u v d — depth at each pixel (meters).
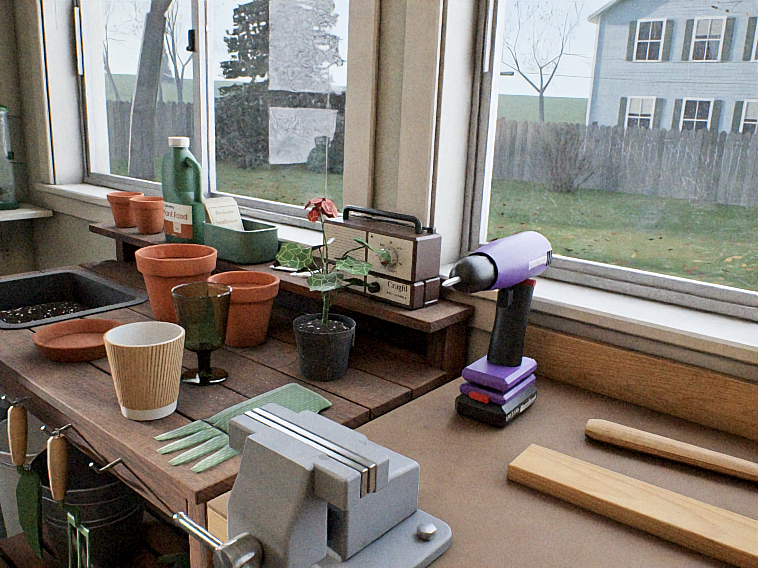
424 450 0.788
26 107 2.135
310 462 0.510
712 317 0.956
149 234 1.578
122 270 1.631
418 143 1.134
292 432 0.556
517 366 0.881
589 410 0.915
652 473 0.756
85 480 1.701
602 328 0.979
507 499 0.694
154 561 1.601
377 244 1.088
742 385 0.841
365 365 1.095
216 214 1.382
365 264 0.976
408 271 1.051
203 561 0.772
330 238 1.164
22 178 2.209
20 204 2.183
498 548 0.614
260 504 0.524
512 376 0.853
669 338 0.902
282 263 0.945
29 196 2.236
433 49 1.081
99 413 0.885
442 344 1.085
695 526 0.626
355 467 0.506
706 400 0.873
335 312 1.300
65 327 1.150
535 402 0.934
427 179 1.136
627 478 0.708
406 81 1.127
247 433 0.558
